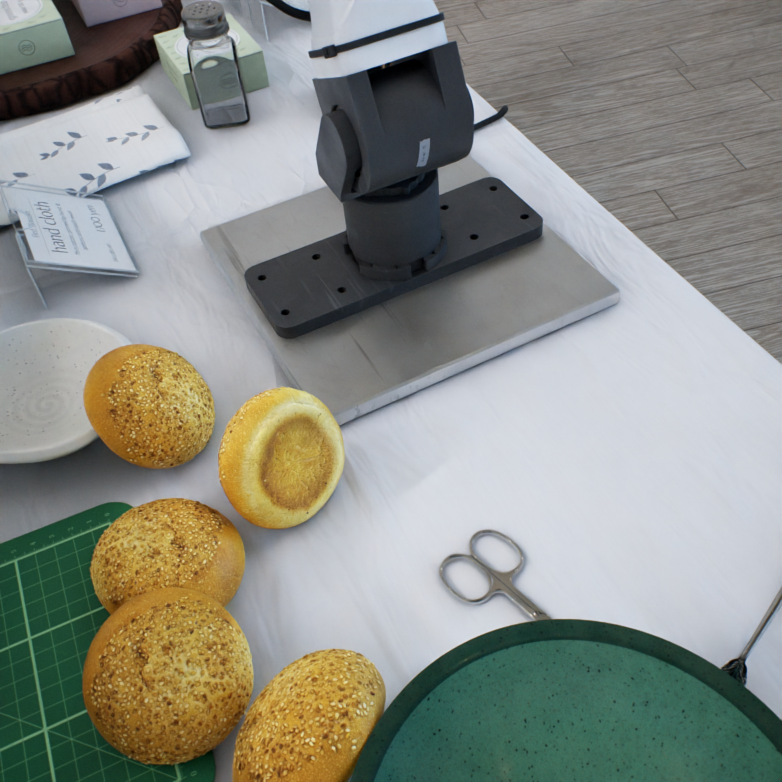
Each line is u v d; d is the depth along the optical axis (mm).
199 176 737
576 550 471
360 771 351
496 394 550
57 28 819
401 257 585
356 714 361
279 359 570
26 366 576
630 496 491
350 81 482
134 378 499
